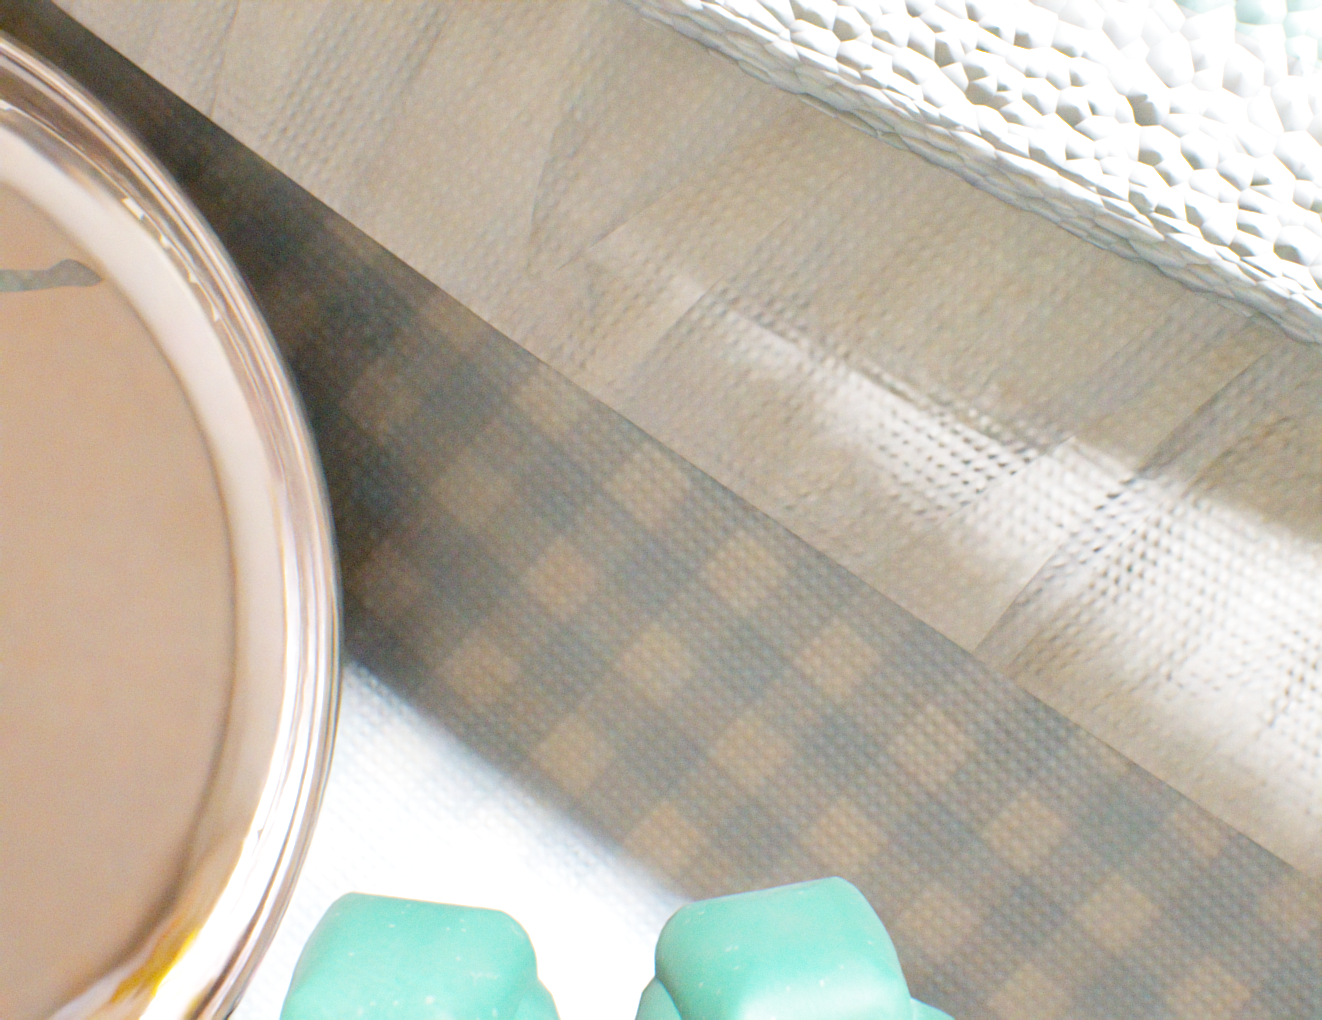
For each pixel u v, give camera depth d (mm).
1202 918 316
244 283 290
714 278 201
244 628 314
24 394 314
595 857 317
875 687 313
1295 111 164
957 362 197
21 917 316
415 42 200
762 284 199
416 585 315
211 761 315
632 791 317
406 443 315
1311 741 203
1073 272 191
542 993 169
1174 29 164
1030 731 313
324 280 313
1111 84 165
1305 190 166
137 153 289
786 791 315
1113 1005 317
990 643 206
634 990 316
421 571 314
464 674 315
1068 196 169
